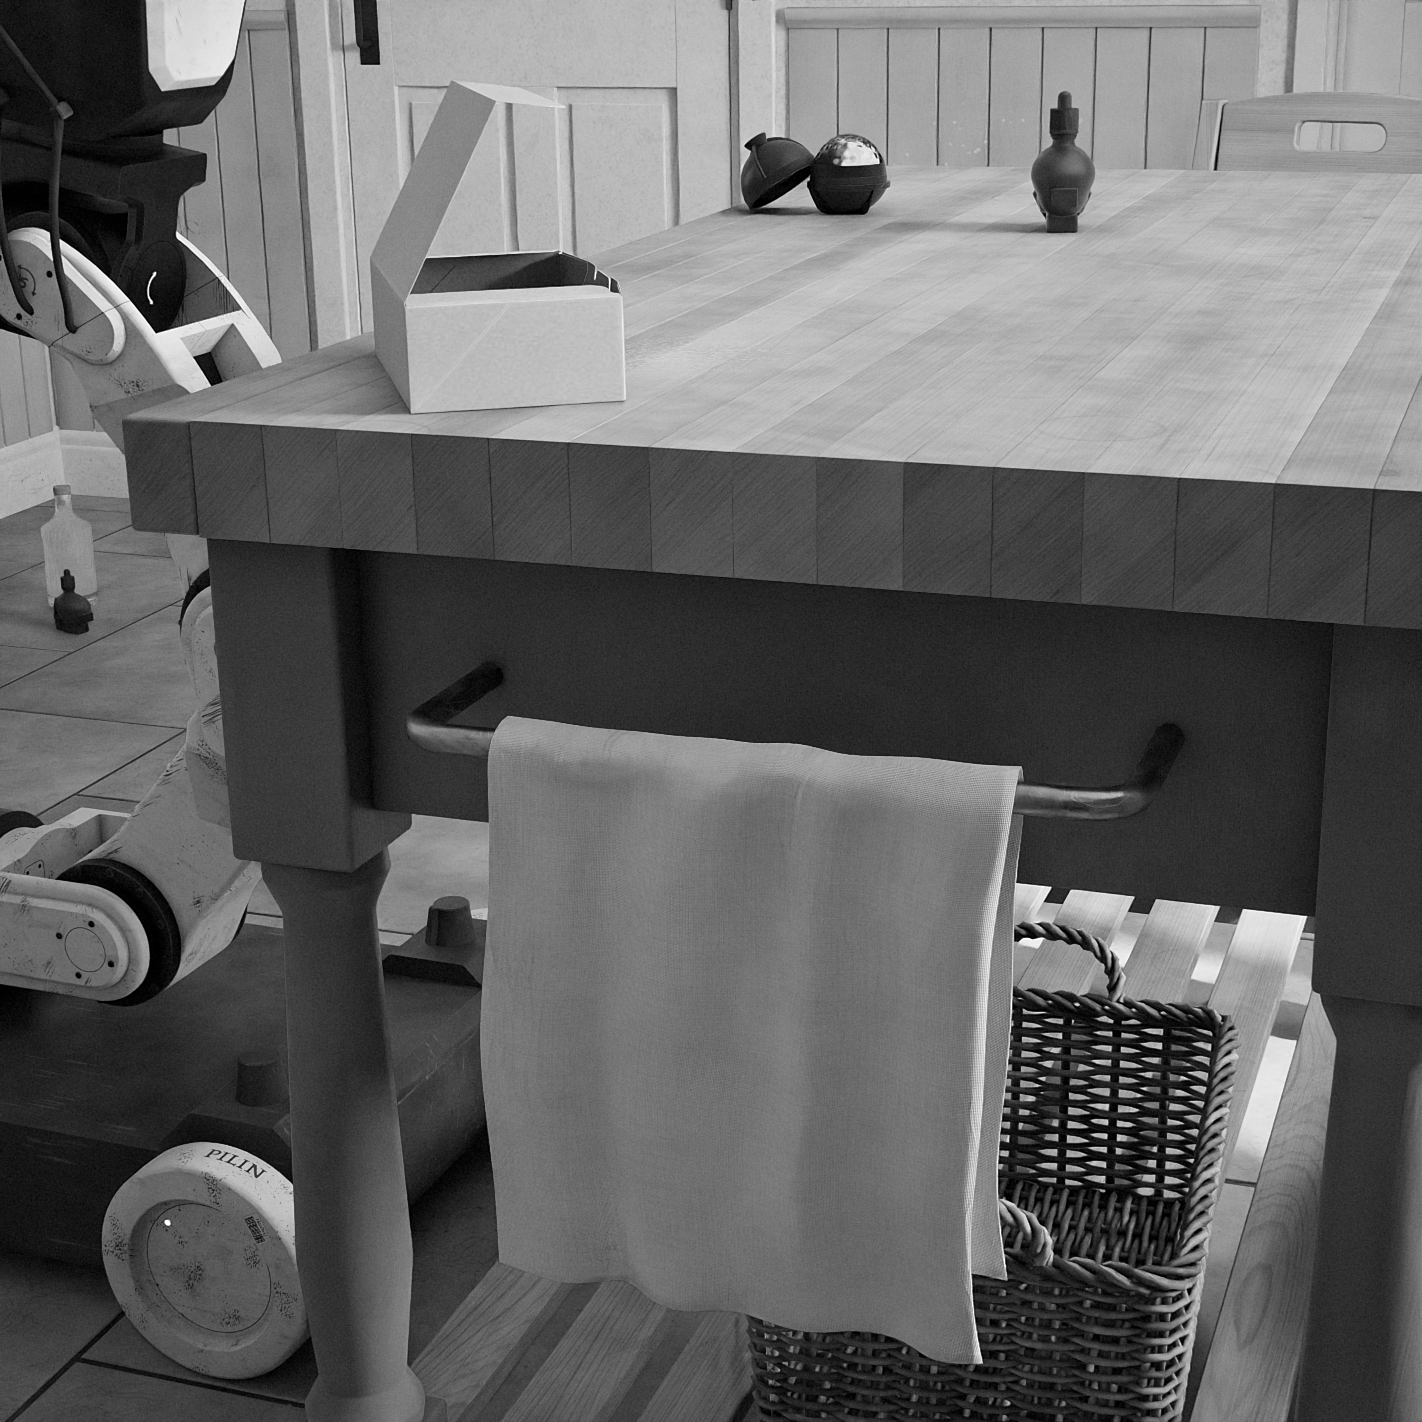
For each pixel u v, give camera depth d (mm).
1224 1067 1725
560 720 1348
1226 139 3269
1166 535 1136
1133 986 2251
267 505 1297
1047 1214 1838
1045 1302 1489
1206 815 1237
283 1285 1966
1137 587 1148
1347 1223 1262
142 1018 2309
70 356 2028
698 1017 1229
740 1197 1256
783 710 1300
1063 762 1255
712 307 1640
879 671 1274
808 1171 1228
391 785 1399
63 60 1913
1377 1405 1281
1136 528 1139
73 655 4070
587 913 1238
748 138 4482
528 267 1490
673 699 1320
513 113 4645
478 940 2365
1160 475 1129
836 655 1280
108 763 3539
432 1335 2091
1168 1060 1834
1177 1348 1493
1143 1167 1856
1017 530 1159
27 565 4650
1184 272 1758
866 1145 1230
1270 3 4120
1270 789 1221
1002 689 1254
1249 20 4125
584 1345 1700
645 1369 2037
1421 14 4191
